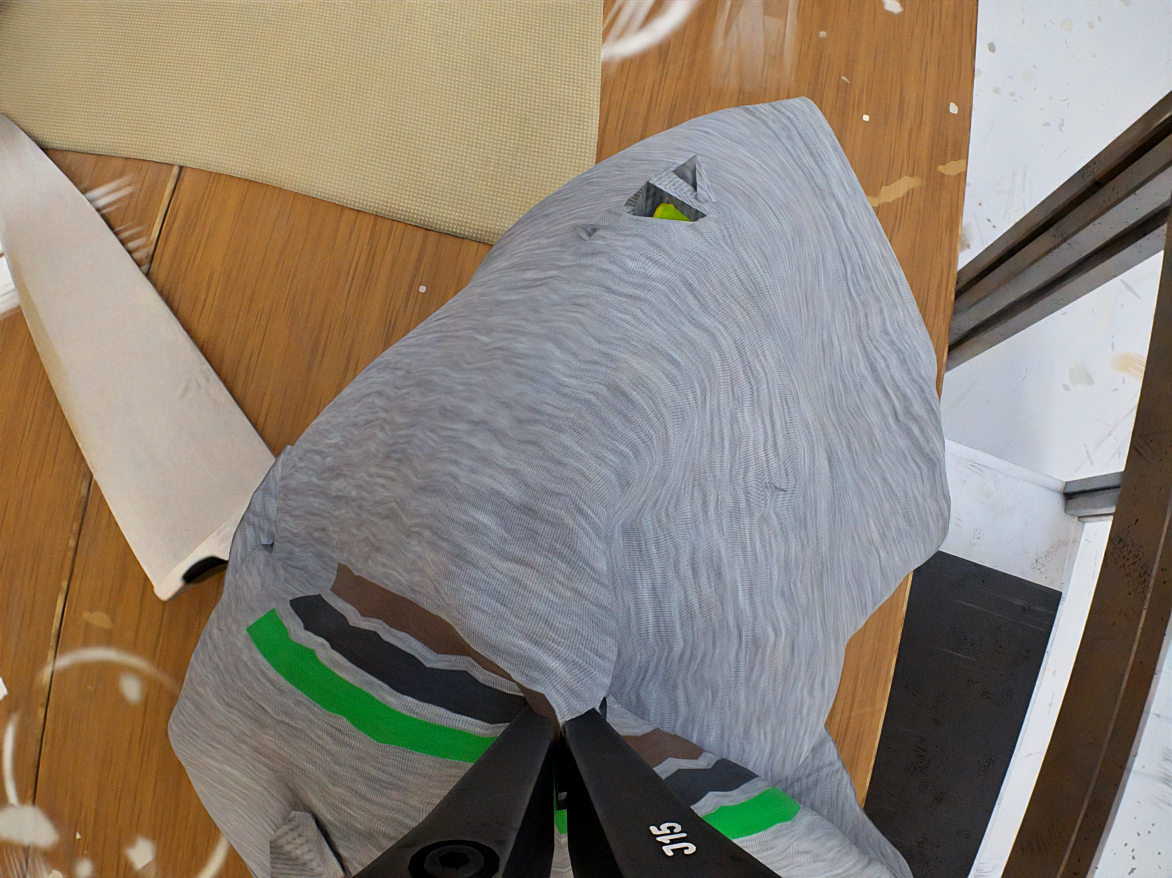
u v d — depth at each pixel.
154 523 0.205
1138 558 0.254
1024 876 0.248
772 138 0.210
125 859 0.202
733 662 0.142
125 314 0.213
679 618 0.135
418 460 0.134
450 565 0.121
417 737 0.124
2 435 0.218
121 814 0.204
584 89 0.228
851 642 0.208
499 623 0.115
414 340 0.165
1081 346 1.113
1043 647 0.816
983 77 1.171
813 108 0.221
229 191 0.227
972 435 1.098
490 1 0.233
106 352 0.212
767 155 0.203
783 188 0.194
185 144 0.228
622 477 0.117
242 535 0.195
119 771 0.205
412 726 0.124
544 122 0.227
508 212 0.224
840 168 0.220
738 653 0.142
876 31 0.231
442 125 0.227
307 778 0.140
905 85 0.229
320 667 0.134
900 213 0.224
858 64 0.230
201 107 0.230
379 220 0.225
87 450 0.209
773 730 0.152
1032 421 1.100
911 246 0.222
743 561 0.143
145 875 0.201
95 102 0.230
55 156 0.230
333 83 0.230
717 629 0.139
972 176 1.149
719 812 0.128
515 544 0.118
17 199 0.219
